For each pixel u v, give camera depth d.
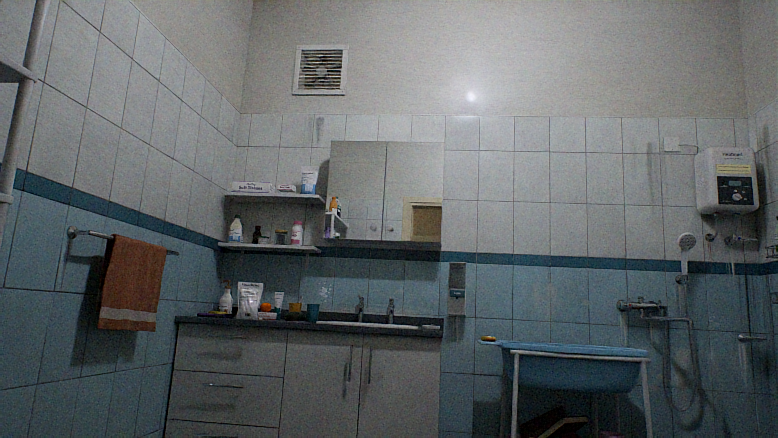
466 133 3.035
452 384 2.766
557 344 2.640
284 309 2.944
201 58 2.709
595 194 2.884
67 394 1.811
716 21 3.015
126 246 1.964
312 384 2.404
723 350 2.657
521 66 3.089
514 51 3.112
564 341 2.748
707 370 2.647
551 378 2.281
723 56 2.969
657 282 2.757
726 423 2.590
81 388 1.881
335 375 2.401
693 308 2.712
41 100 1.653
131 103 2.118
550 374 2.281
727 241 2.750
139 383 2.240
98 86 1.917
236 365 2.460
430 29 3.201
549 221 2.883
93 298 1.929
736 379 2.624
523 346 2.306
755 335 2.655
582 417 2.380
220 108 2.934
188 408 2.444
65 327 1.791
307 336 2.451
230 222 3.082
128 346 2.152
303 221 3.035
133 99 2.130
